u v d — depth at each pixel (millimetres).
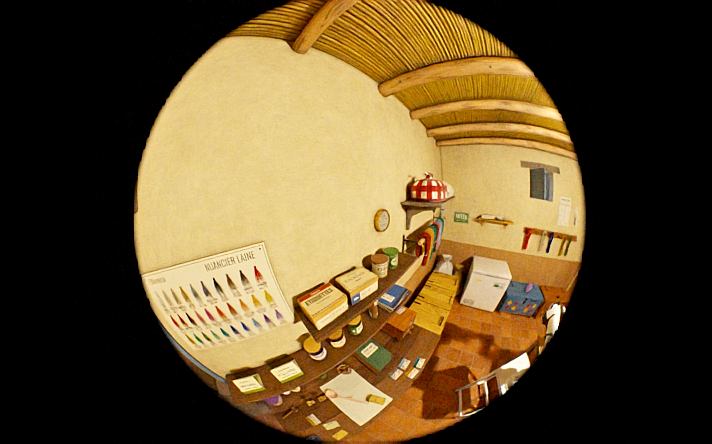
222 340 173
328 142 491
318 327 354
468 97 557
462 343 907
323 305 397
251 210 327
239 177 283
